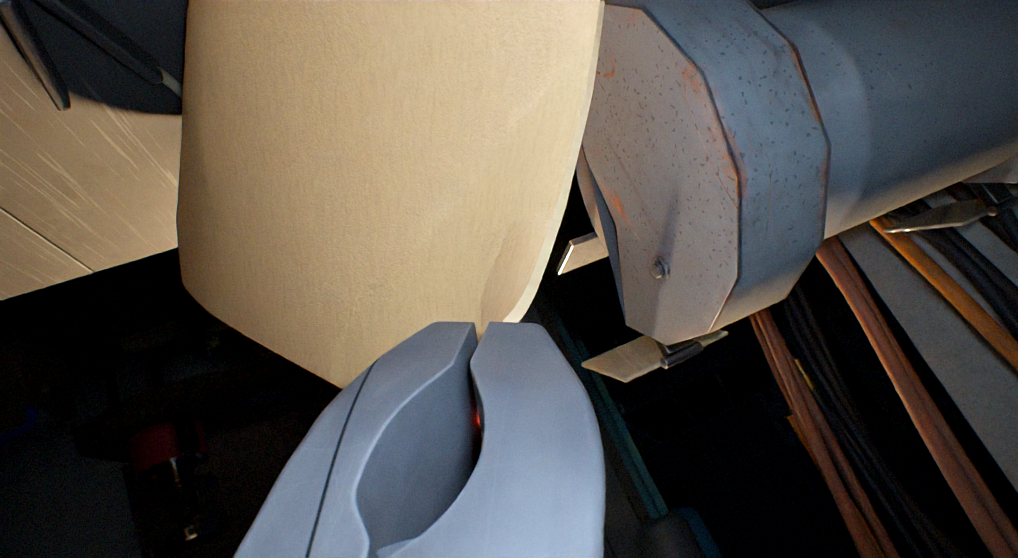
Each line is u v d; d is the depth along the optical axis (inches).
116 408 74.39
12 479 87.45
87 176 13.07
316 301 9.61
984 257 20.80
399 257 8.38
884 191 10.77
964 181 16.07
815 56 9.85
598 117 10.79
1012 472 24.65
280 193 9.24
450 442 5.62
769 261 8.75
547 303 108.14
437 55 7.04
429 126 7.46
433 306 8.21
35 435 77.44
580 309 215.94
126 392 94.73
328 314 9.52
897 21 10.21
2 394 72.41
